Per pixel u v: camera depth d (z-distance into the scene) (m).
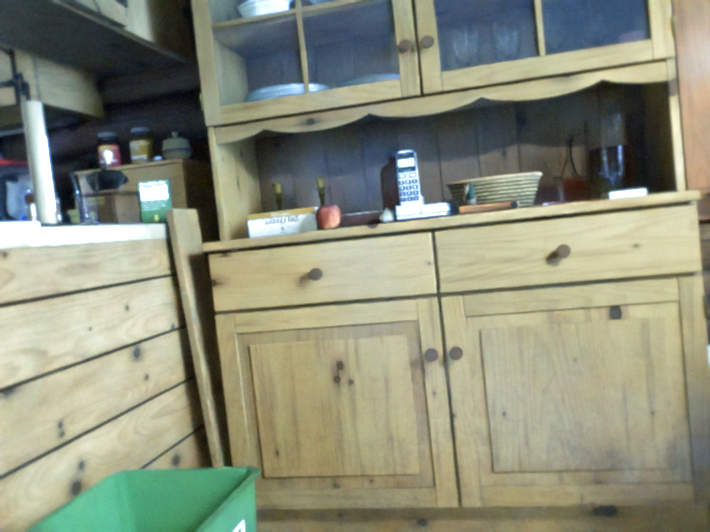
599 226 1.617
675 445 1.622
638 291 1.609
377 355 1.761
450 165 2.099
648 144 1.937
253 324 1.829
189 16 2.282
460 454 1.732
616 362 1.633
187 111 2.309
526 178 1.813
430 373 1.733
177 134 2.160
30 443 1.293
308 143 2.193
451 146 2.094
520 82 1.754
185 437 1.893
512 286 1.673
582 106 2.002
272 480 1.858
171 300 1.881
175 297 1.905
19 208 2.017
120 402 1.596
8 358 1.257
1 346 1.243
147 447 1.692
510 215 1.641
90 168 2.381
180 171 2.038
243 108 1.880
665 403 1.615
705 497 1.610
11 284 1.283
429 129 2.105
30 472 1.286
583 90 1.957
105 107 2.398
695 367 1.594
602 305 1.629
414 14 1.780
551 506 1.736
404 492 1.772
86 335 1.493
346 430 1.795
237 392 1.854
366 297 1.755
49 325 1.377
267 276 1.811
